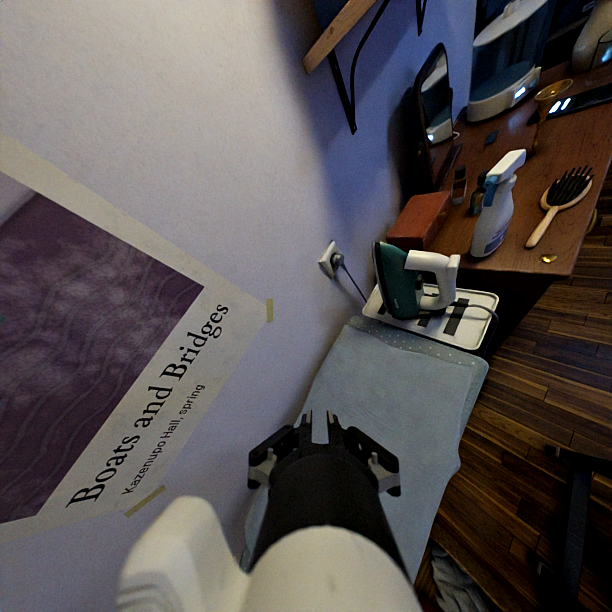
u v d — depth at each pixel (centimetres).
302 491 8.7
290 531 7.1
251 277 37.6
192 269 30.1
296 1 29.3
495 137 60.3
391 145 56.9
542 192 44.9
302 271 46.7
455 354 39.2
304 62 32.1
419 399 39.2
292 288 46.1
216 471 46.3
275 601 5.3
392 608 5.2
